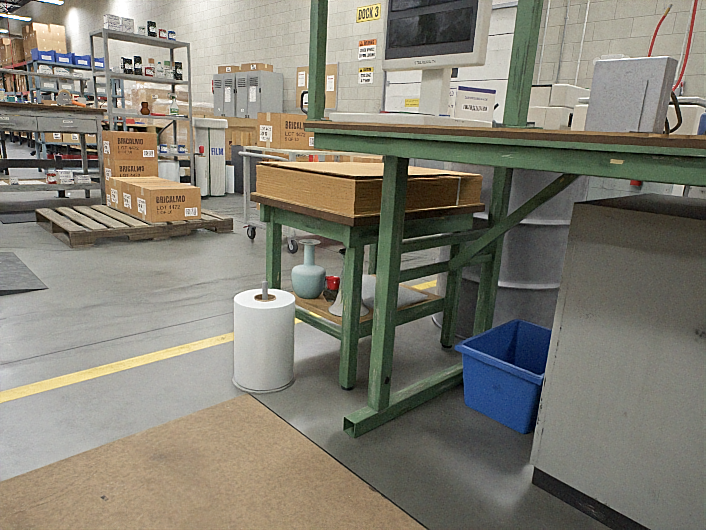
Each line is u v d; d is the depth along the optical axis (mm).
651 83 702
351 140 1124
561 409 1192
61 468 1238
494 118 6538
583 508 1196
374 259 2332
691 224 946
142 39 5212
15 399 1533
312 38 1157
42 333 2007
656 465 1052
